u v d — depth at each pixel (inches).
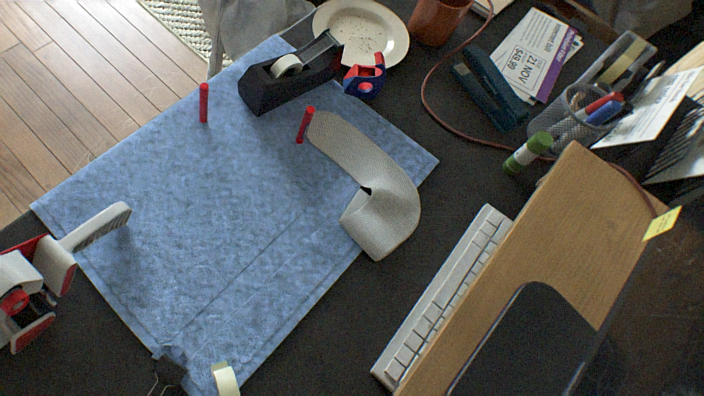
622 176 25.71
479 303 21.09
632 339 16.40
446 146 29.70
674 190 29.82
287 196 26.39
